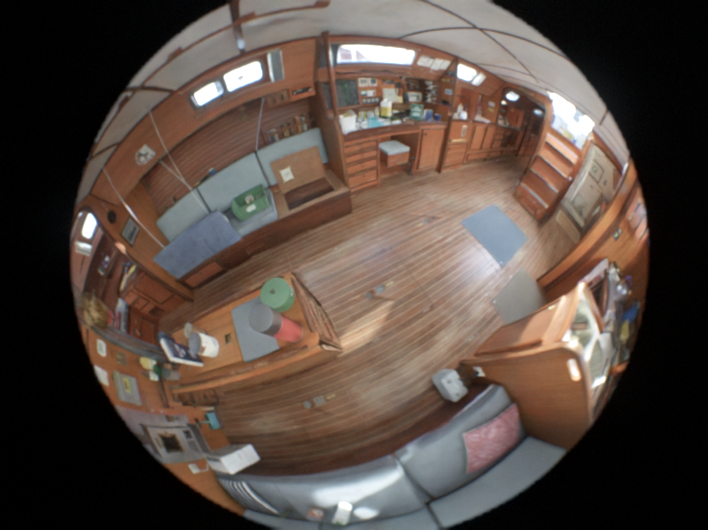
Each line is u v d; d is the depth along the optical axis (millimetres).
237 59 438
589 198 1387
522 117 1943
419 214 1923
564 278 942
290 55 638
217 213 1140
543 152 1361
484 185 2243
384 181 2303
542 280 1245
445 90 1369
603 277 366
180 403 522
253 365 532
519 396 480
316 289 1514
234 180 1450
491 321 1214
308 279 1571
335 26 417
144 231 874
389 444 684
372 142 1593
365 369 1134
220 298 1494
